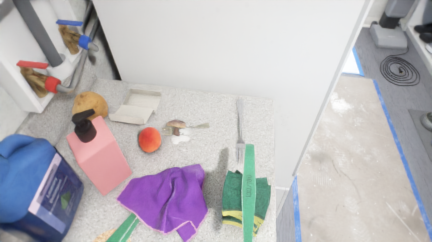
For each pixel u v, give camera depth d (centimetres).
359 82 211.5
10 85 47.2
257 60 66.5
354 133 179.4
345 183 156.1
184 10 59.5
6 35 47.7
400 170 161.9
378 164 164.4
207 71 71.8
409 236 137.5
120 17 63.5
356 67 223.0
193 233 49.2
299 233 138.0
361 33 255.6
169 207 52.4
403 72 219.9
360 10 53.4
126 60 73.4
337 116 188.8
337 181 156.9
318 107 75.3
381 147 172.4
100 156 46.9
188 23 61.8
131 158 59.5
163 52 69.3
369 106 195.2
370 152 169.9
